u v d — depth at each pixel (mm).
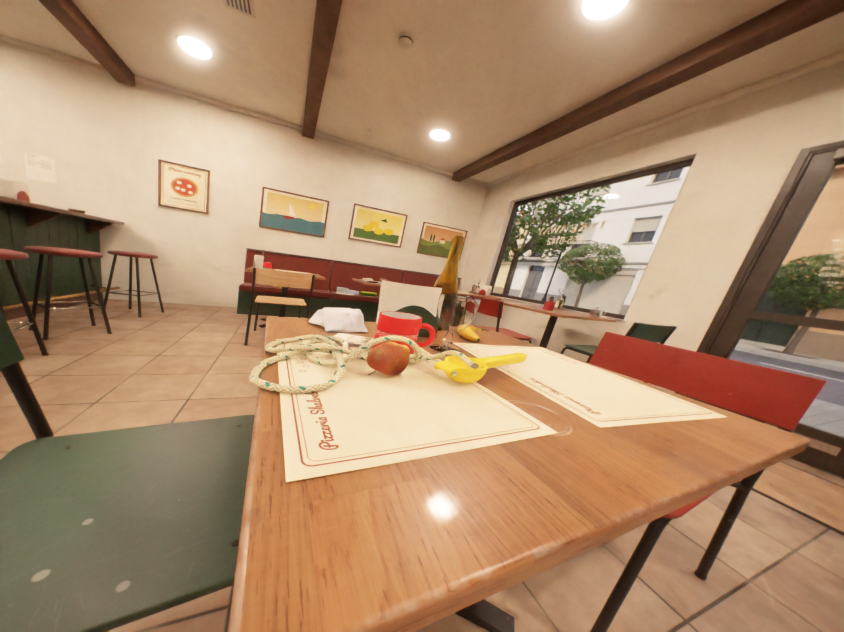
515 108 2463
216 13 1888
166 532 380
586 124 2384
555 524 192
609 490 233
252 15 1859
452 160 3716
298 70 2349
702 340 1984
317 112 2774
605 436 325
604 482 243
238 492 458
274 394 319
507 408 363
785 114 1761
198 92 2895
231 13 1872
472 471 234
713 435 367
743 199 1886
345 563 148
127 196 3027
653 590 754
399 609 132
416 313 698
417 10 1673
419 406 335
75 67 2627
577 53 1820
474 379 410
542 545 175
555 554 176
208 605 596
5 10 2118
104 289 2939
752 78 1831
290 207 3584
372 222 3994
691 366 829
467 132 2967
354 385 370
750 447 347
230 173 3270
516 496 213
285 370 388
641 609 702
